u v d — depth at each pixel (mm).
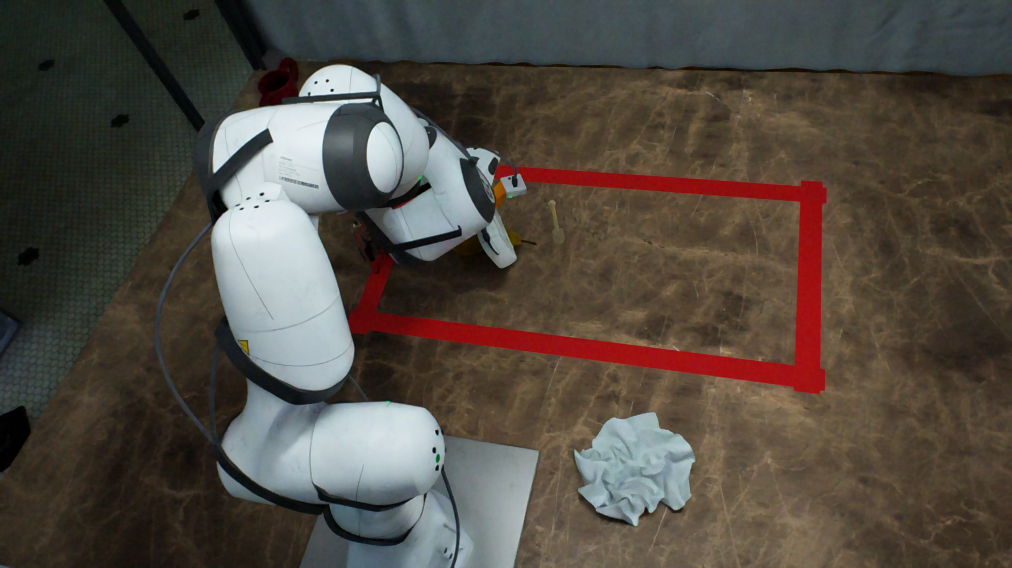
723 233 1313
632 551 1032
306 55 1808
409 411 785
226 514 1164
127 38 3436
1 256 2729
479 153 1228
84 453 1272
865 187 1319
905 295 1186
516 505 1085
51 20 3644
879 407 1090
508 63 1675
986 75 1553
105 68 3324
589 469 1070
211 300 1422
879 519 1003
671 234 1331
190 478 1211
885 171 1332
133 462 1246
